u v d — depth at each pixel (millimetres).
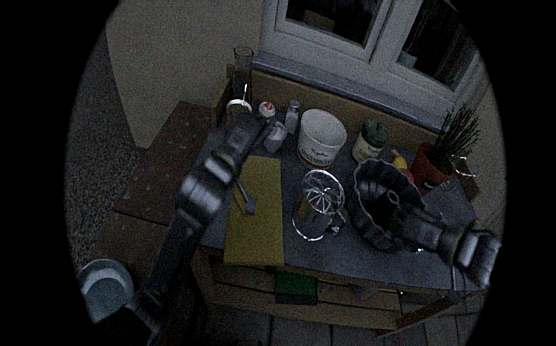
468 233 299
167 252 336
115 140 1621
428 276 561
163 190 676
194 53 822
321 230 516
